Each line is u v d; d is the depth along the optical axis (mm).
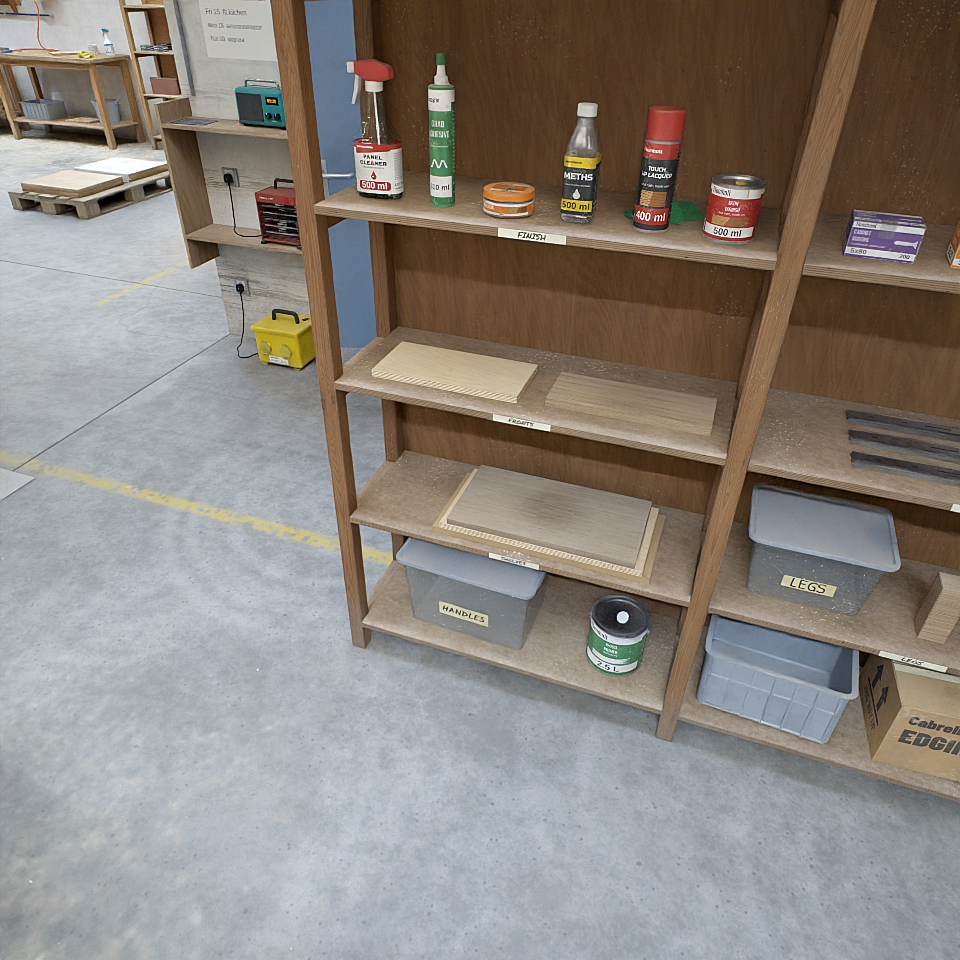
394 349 1785
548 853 1708
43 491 2845
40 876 1648
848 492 1762
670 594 1688
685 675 1804
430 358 1747
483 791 1835
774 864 1695
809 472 1403
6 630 2252
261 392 3531
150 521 2702
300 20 1287
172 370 3713
